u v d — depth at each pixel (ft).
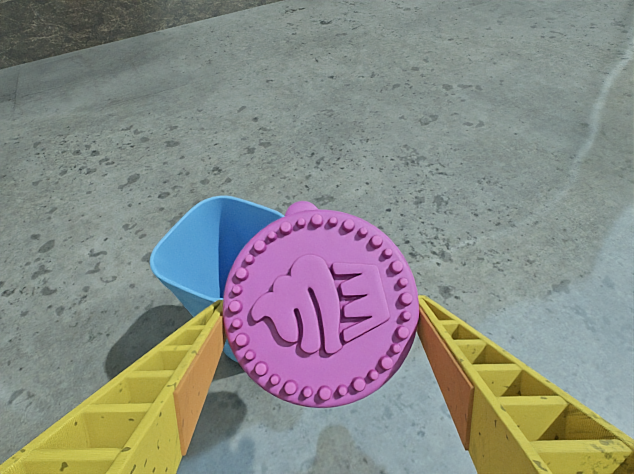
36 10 1.921
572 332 0.895
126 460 0.231
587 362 0.850
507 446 0.249
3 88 1.880
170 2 2.114
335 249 0.455
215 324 0.425
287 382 0.416
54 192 1.354
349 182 1.272
